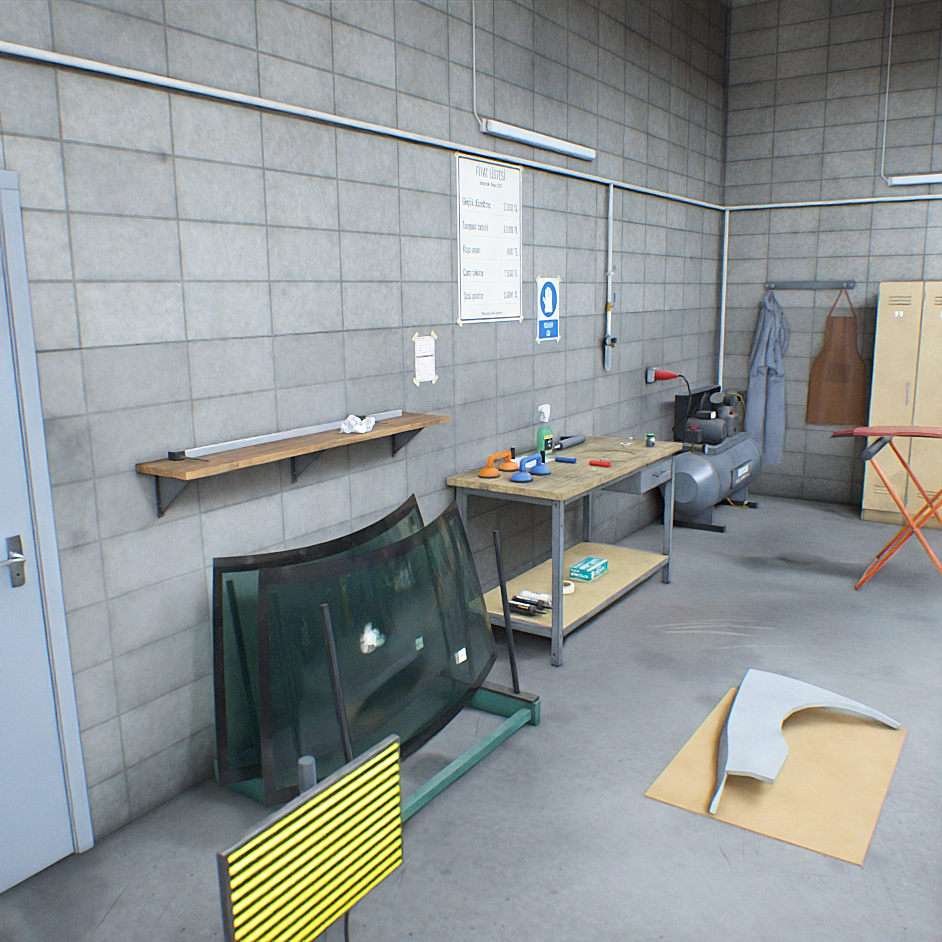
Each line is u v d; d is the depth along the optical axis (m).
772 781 2.885
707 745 3.314
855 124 6.474
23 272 2.375
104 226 2.579
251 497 3.184
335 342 3.472
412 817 2.893
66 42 2.416
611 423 5.764
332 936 2.349
